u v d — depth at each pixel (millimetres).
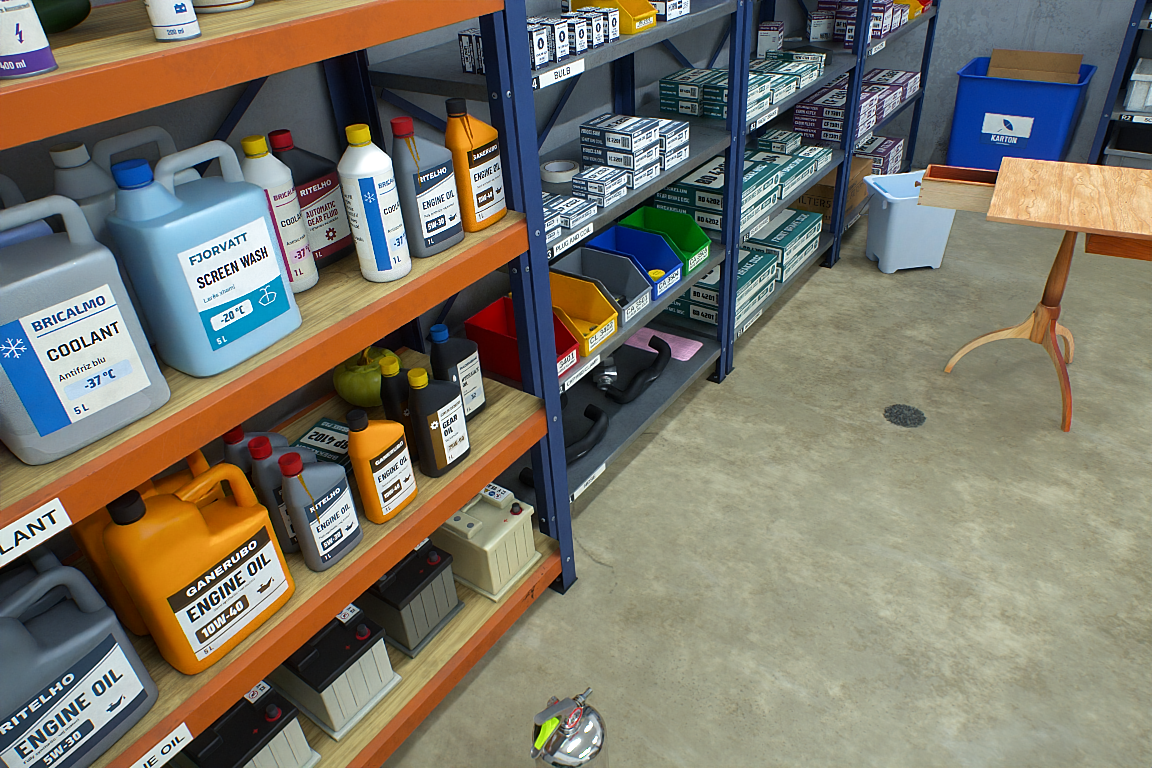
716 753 1664
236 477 1231
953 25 3929
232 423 1094
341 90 1662
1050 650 1819
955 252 3493
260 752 1447
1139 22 3185
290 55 1008
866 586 2002
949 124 4156
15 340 898
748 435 2528
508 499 1900
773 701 1755
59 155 1065
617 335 2114
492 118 1522
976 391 2647
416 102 1855
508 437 1680
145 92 880
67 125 827
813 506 2248
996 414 2540
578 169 2084
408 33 1147
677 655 1868
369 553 1425
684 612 1970
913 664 1810
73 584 1072
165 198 1018
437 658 1758
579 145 2309
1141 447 2369
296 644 1317
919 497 2252
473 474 1588
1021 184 2364
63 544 1475
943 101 4120
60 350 937
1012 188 2343
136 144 1378
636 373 2607
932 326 3000
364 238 1286
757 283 2850
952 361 2718
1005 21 3796
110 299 964
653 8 1846
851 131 3172
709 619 1948
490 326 2057
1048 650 1819
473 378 1704
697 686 1797
